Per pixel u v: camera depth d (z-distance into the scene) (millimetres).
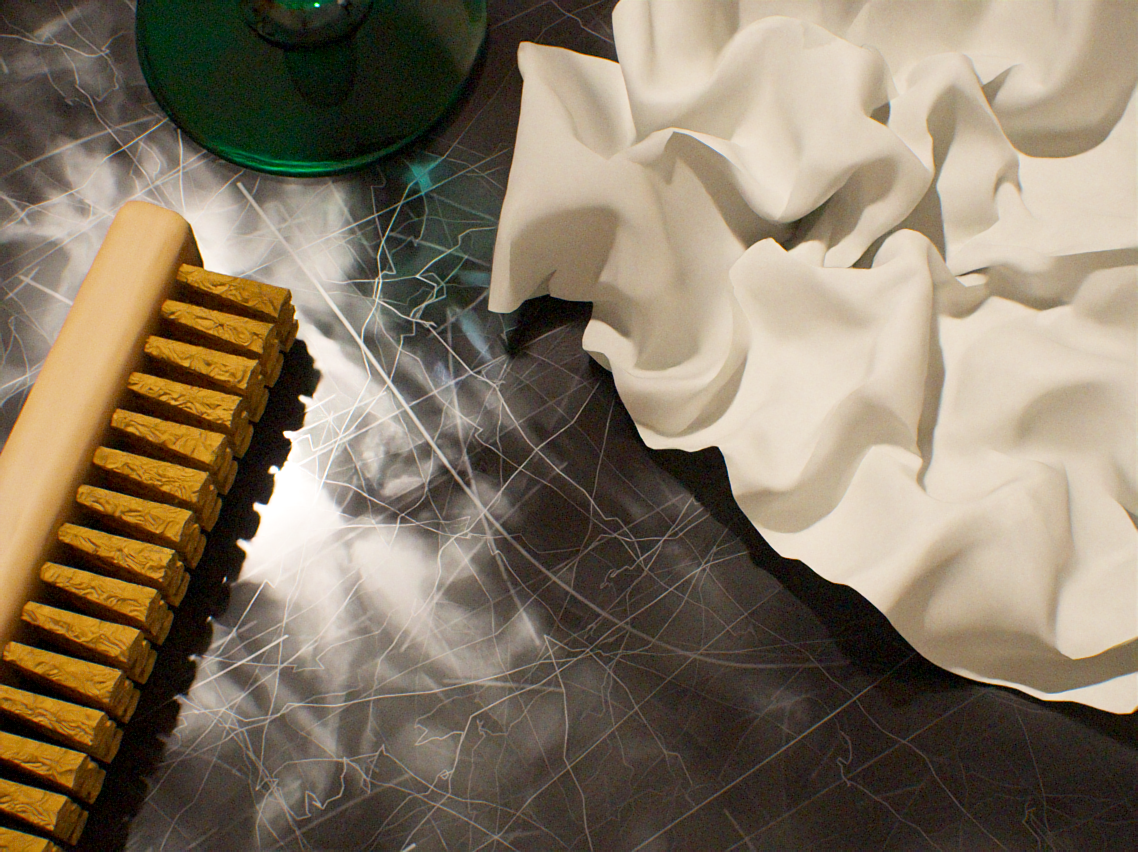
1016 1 421
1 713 371
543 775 376
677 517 394
